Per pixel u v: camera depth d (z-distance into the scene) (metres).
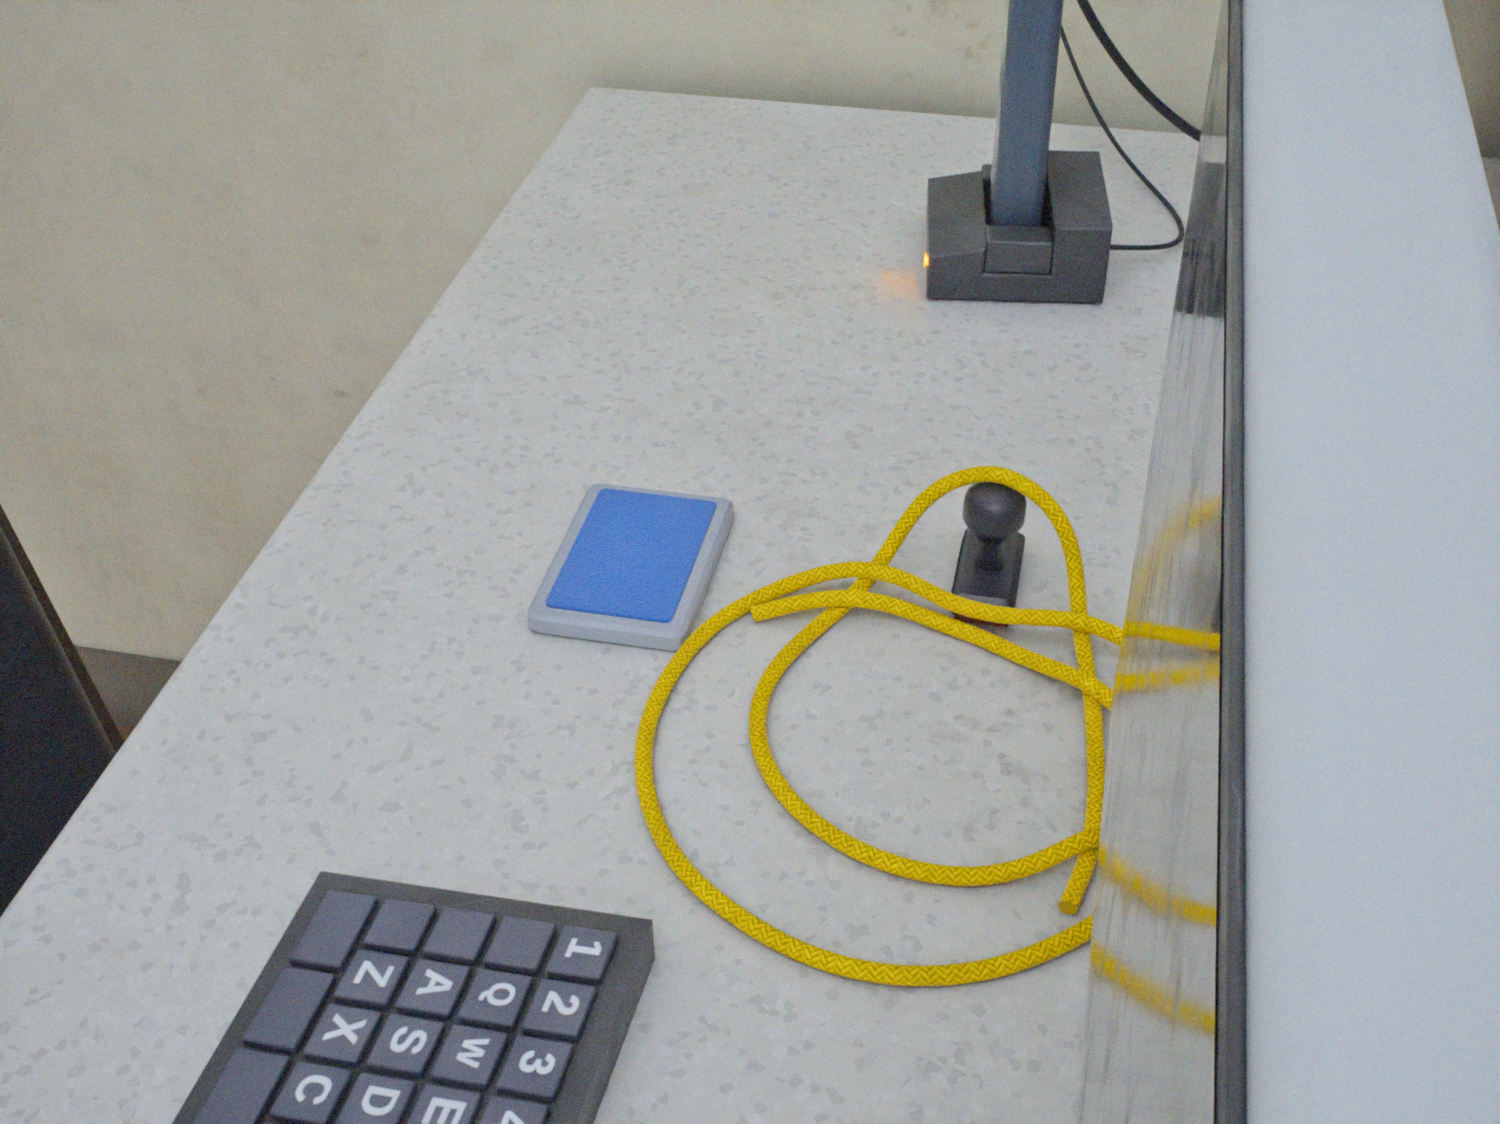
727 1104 0.585
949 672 0.753
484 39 1.270
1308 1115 0.153
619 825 0.685
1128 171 1.130
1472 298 0.261
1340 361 0.247
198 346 1.501
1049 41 0.928
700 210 1.095
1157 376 0.937
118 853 0.677
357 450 0.891
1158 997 0.246
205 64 1.332
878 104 1.234
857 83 1.228
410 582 0.806
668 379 0.940
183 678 0.756
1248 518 0.231
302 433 1.535
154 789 0.704
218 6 1.300
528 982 0.599
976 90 1.213
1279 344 0.254
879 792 0.698
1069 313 0.990
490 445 0.893
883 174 1.131
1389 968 0.164
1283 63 0.333
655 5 1.226
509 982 0.600
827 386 0.933
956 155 1.152
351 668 0.760
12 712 0.826
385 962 0.611
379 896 0.642
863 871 0.665
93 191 1.426
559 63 1.268
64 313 1.511
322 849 0.677
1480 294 0.262
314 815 0.692
